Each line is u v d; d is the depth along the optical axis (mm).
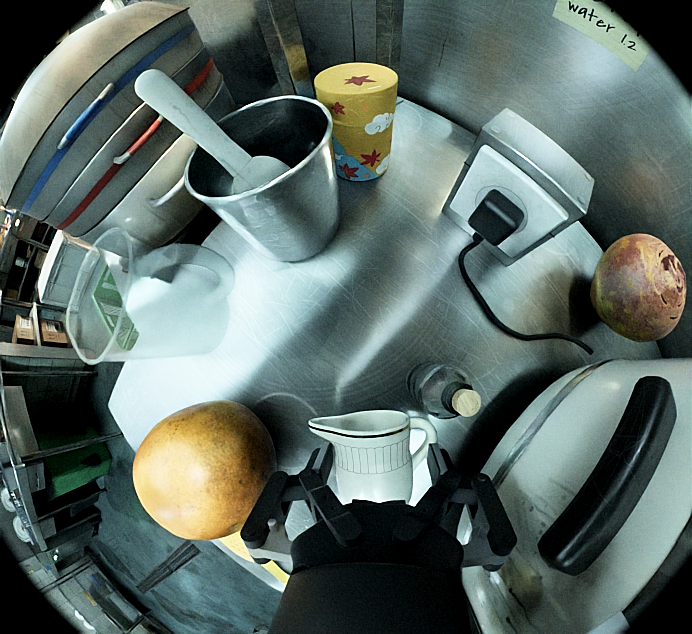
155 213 277
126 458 1025
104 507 984
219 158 140
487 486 103
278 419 216
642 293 105
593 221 202
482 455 198
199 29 202
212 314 234
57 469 521
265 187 114
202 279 240
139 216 258
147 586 849
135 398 230
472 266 221
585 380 130
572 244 215
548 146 106
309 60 266
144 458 114
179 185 243
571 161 104
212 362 228
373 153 196
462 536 142
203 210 385
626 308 125
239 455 139
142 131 159
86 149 109
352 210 236
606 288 148
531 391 201
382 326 220
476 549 69
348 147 187
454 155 239
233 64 338
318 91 132
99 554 893
